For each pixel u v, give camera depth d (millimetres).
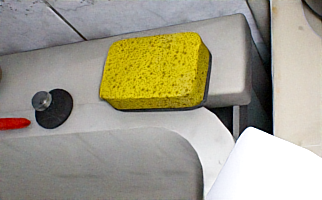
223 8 389
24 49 488
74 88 434
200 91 356
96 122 405
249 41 395
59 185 556
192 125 362
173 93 347
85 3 399
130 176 494
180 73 351
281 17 276
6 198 613
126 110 389
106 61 390
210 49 386
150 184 509
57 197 578
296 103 249
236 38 380
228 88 363
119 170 481
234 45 378
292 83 255
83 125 410
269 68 500
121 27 430
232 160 77
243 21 386
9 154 480
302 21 269
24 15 426
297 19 271
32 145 449
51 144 440
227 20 392
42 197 587
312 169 58
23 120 433
